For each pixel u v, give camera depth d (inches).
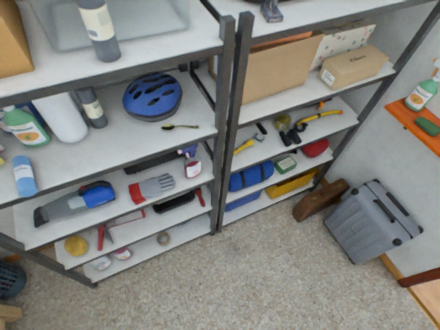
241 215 86.94
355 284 81.50
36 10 32.26
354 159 81.64
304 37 41.04
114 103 45.69
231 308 76.36
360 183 82.88
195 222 84.91
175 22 32.25
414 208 68.80
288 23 33.32
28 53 26.75
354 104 74.43
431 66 53.94
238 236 87.95
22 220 49.15
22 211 50.09
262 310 76.46
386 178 73.41
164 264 82.05
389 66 55.03
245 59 33.76
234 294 78.39
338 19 35.48
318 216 93.18
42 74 26.13
